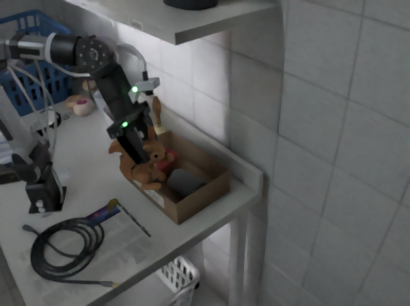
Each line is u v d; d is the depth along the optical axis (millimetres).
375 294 745
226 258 1270
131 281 701
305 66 666
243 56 789
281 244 962
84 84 1341
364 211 687
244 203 867
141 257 734
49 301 637
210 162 911
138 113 695
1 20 1434
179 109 1101
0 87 714
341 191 717
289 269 980
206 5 613
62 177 947
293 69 692
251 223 1040
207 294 1371
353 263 767
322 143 709
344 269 798
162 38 548
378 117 584
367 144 623
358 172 664
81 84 1417
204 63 909
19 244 752
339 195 726
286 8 644
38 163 777
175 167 974
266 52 730
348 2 542
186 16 584
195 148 938
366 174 650
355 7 536
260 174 860
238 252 1028
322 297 909
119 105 645
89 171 968
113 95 639
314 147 730
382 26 513
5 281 1619
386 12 499
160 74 1108
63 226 793
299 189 818
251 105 834
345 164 682
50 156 837
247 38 755
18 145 750
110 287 671
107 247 754
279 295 1083
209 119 994
